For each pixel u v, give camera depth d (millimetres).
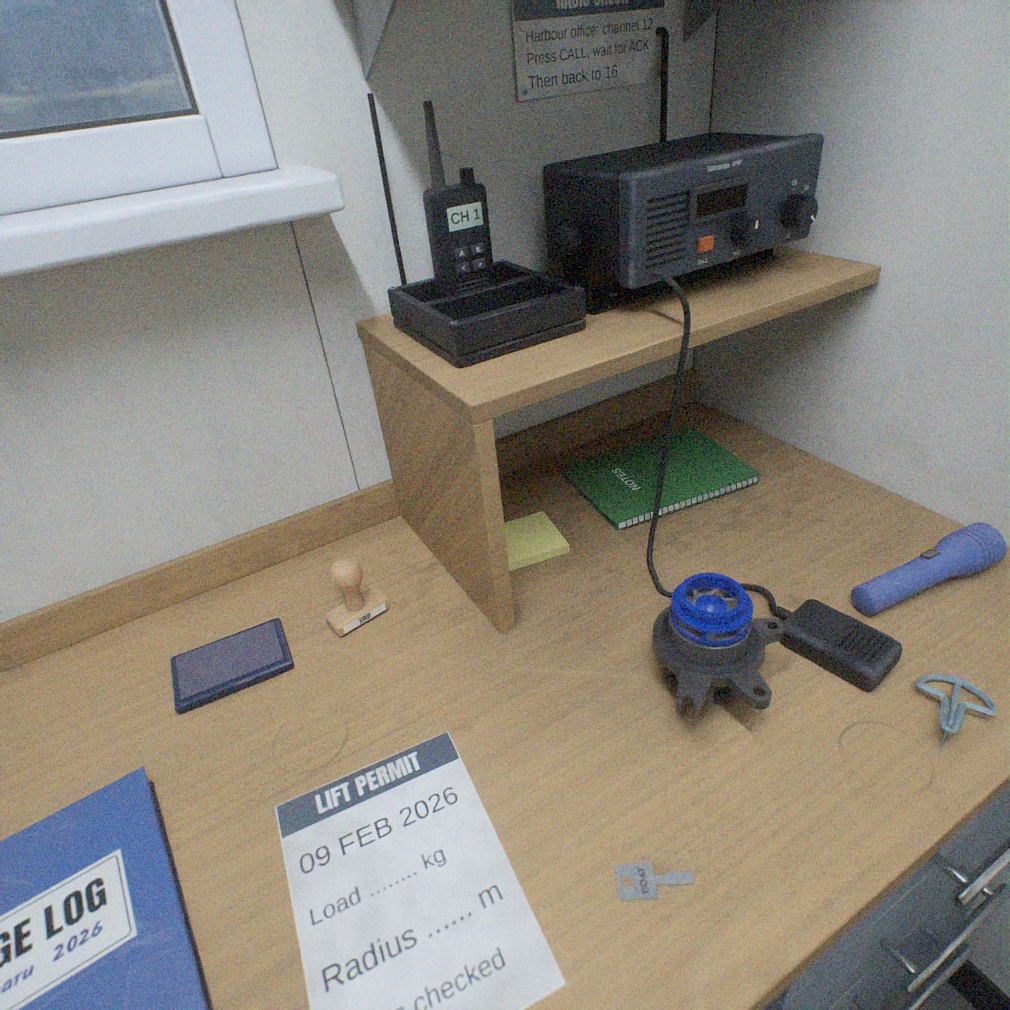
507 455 904
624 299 692
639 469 874
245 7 560
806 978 557
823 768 518
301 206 561
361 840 501
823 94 712
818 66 706
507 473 918
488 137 713
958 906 535
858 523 760
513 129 723
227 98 576
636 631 654
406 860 485
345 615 687
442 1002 411
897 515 765
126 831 504
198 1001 407
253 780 556
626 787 520
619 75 752
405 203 699
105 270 592
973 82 593
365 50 604
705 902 447
